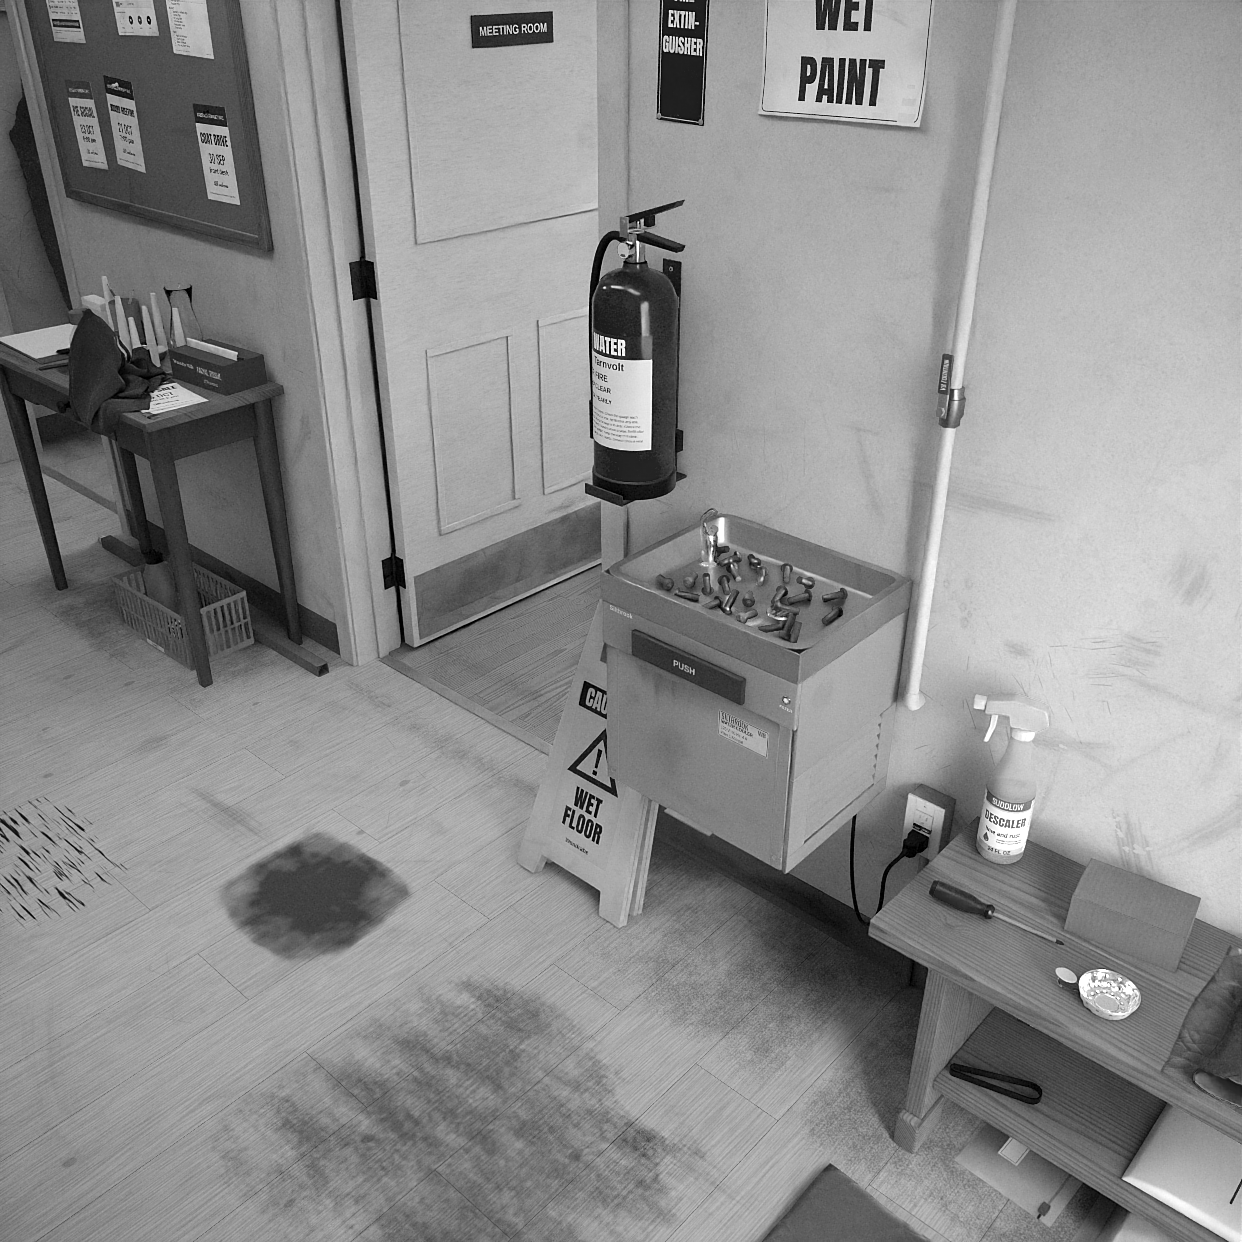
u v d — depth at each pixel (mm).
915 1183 1963
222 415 3020
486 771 2925
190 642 3194
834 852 2353
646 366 2031
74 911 2504
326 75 2683
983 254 1709
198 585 3756
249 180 2826
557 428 3518
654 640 1958
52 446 4768
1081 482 1735
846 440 1981
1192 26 1433
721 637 1878
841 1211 1908
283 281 2909
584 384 3536
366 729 3079
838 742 1981
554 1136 2038
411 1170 1981
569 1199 1937
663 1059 2178
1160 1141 1840
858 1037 2222
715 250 2019
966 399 1809
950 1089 1942
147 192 3156
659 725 2069
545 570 3689
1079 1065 1983
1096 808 1917
